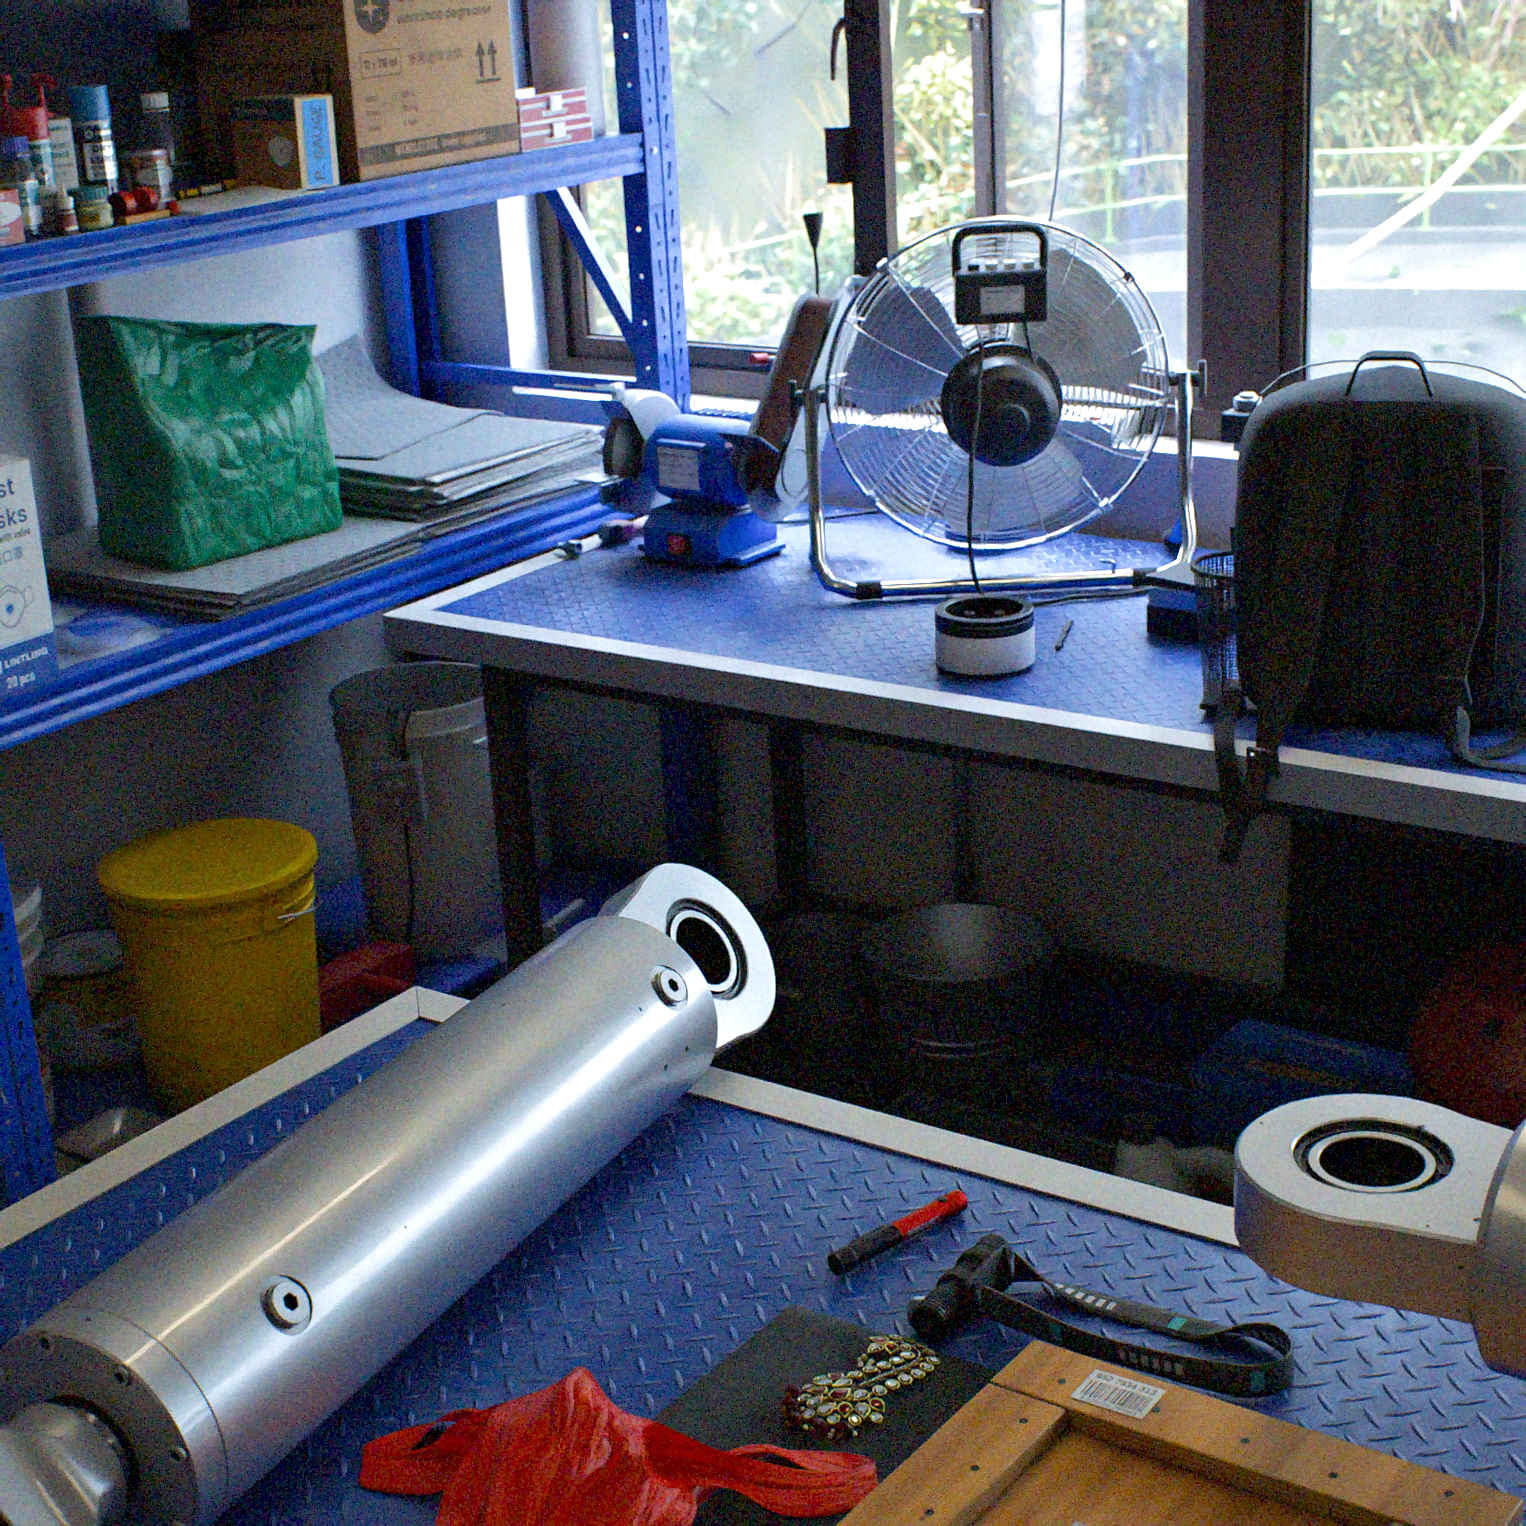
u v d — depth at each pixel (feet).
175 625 10.961
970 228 10.726
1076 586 11.284
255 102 11.007
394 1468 4.951
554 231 14.197
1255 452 9.166
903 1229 5.684
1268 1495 4.675
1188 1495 4.700
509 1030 5.724
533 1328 5.452
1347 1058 11.803
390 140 11.373
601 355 14.329
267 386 11.688
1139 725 9.493
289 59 11.280
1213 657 10.268
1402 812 8.817
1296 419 9.028
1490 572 8.944
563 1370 5.295
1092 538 12.171
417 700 13.939
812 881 14.123
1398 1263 4.455
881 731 10.042
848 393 11.407
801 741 13.554
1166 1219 5.739
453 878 13.433
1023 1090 12.775
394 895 13.473
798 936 13.507
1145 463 11.441
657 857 14.758
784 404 11.787
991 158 13.303
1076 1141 11.465
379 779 12.975
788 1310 5.450
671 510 12.106
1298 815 9.256
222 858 11.890
